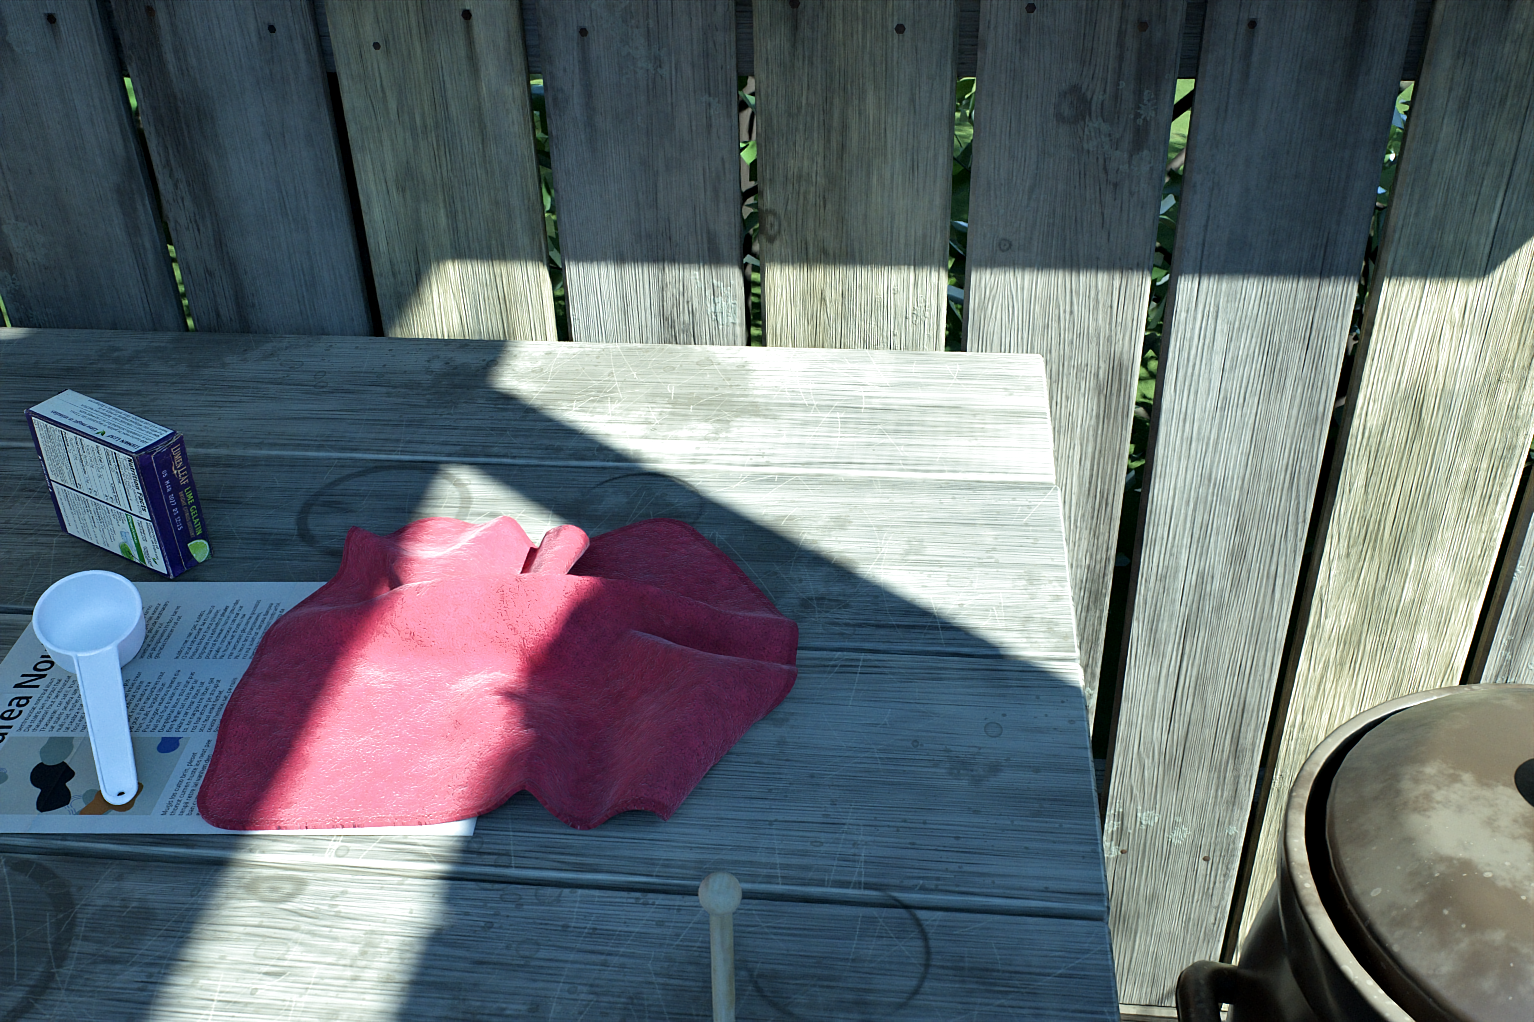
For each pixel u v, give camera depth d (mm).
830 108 884
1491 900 658
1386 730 777
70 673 678
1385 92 848
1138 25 840
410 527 767
